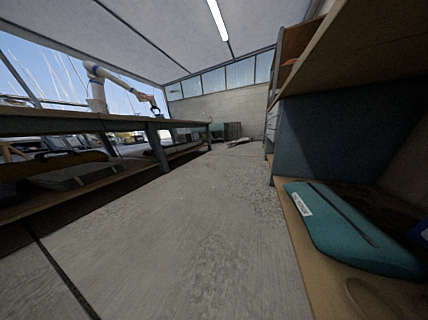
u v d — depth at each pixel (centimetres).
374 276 24.8
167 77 325.9
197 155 193.1
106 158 117.1
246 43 223.0
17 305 30.4
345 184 61.4
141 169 90.6
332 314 20.3
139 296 30.7
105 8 138.8
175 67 281.8
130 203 71.7
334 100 50.0
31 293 32.6
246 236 45.7
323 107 52.4
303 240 33.3
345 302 21.5
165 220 56.4
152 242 45.5
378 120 47.7
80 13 143.7
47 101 384.4
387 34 18.7
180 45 210.8
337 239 27.1
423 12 15.1
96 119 65.3
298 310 26.9
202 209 62.6
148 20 160.1
